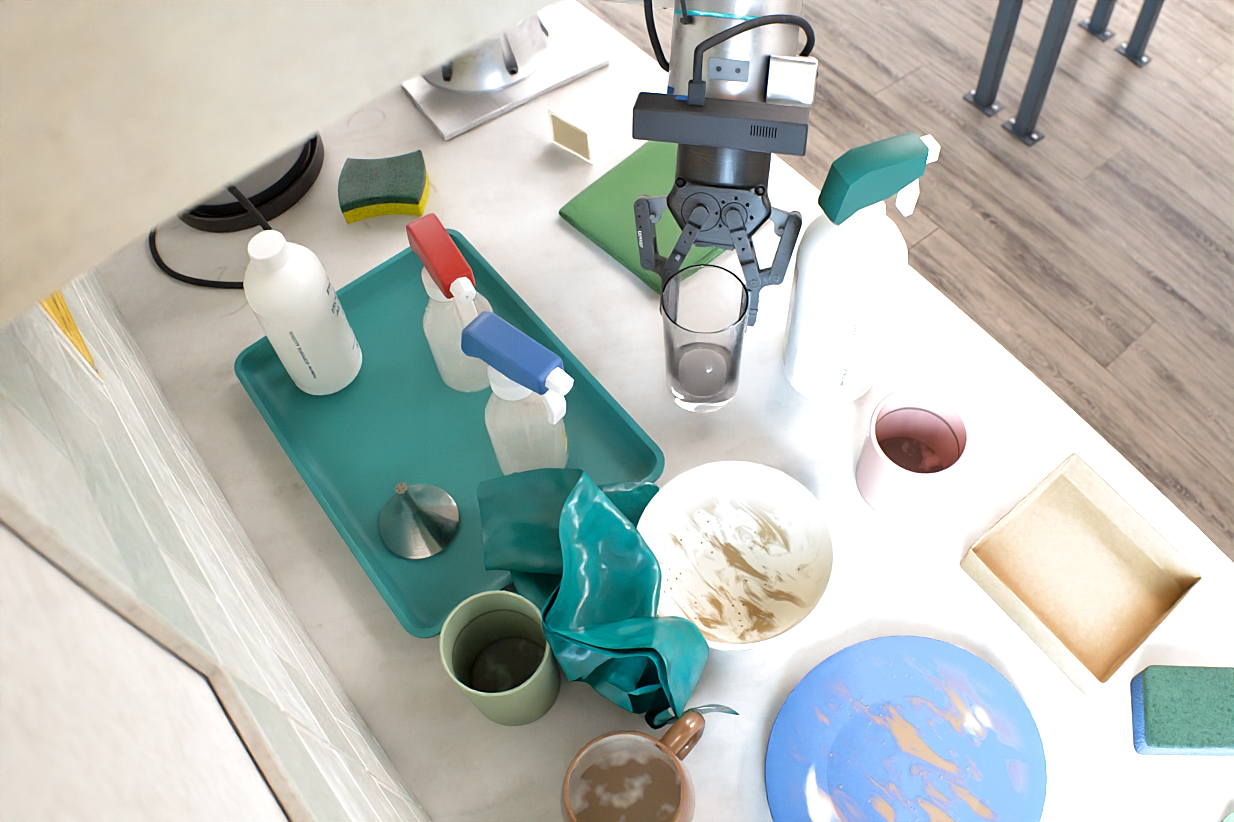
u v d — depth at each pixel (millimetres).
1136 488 815
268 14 215
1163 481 1788
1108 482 820
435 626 771
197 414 914
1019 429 852
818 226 748
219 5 205
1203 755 690
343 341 870
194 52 209
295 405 910
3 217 205
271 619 641
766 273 825
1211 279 2020
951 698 729
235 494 868
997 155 2230
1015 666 747
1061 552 789
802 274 763
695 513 802
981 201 2161
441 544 825
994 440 848
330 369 876
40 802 182
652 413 884
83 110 201
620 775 722
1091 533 796
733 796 714
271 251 769
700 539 806
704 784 721
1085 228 2108
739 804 711
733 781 720
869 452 778
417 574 819
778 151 709
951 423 790
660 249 962
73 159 207
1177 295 2003
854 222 710
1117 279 2033
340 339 864
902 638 747
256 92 228
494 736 749
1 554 254
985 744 710
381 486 862
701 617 774
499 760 739
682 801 635
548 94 1100
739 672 763
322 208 1035
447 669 674
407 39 245
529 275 970
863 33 2469
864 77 2383
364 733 704
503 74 1086
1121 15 2485
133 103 208
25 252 215
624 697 678
